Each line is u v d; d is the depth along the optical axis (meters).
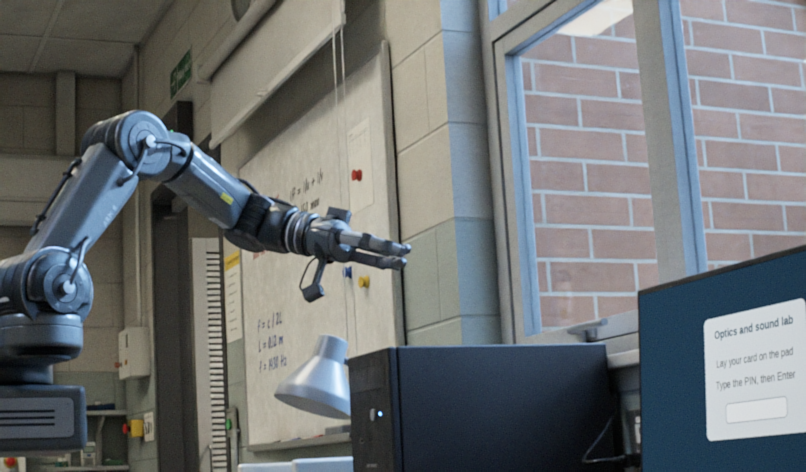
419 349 1.905
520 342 2.550
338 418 2.167
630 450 2.011
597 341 2.308
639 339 1.719
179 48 4.859
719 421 1.537
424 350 1.908
